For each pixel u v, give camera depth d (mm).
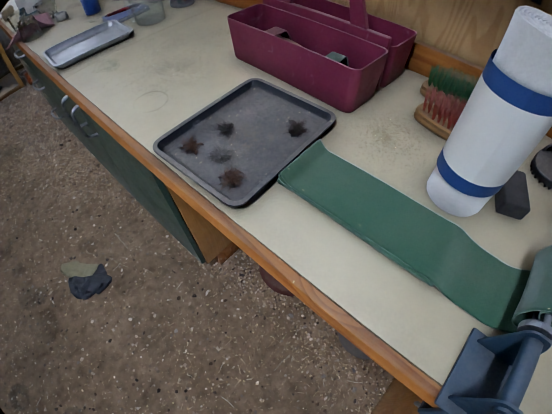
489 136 333
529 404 299
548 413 287
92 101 659
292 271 411
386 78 636
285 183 487
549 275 303
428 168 517
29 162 1754
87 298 1233
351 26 585
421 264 398
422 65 676
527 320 280
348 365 1091
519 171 472
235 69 713
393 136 566
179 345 1141
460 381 319
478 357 333
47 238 1427
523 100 281
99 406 1003
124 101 651
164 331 1172
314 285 400
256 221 459
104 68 746
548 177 476
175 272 1319
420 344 352
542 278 310
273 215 465
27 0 1044
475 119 341
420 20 625
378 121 592
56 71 759
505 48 280
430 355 344
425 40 648
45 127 1956
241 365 1098
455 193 425
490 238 434
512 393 241
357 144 554
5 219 1500
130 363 1098
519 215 441
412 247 413
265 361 1105
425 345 351
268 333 1165
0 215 1517
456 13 563
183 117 610
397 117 599
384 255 423
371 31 564
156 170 534
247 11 698
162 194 816
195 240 1062
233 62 733
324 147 525
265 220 460
